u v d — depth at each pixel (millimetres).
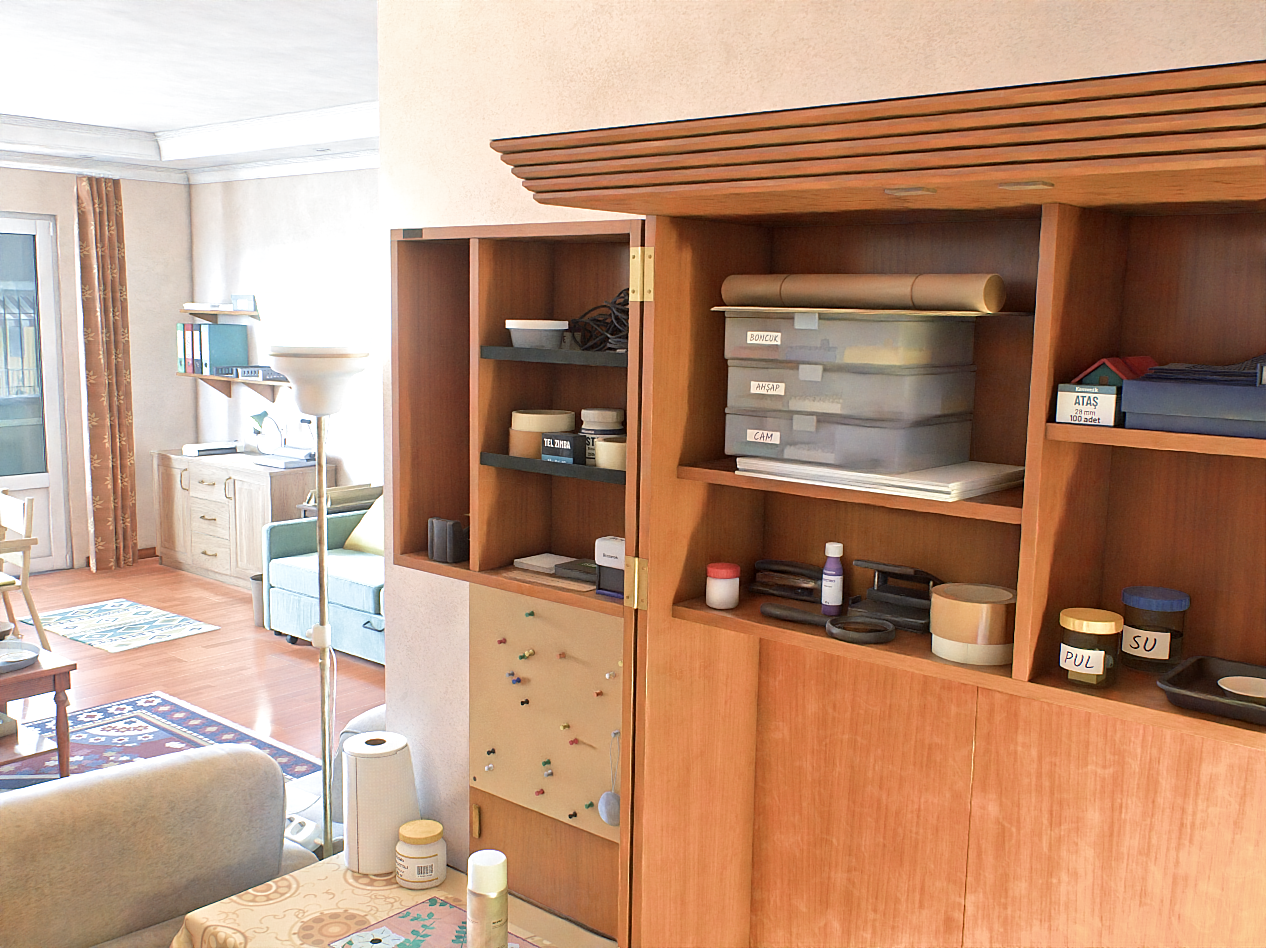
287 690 5579
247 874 2458
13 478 7623
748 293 1562
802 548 1775
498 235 1740
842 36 1693
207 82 5723
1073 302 1333
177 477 7840
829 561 1613
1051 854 1575
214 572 7722
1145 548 1461
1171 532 1440
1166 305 1419
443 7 2199
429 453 1978
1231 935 1441
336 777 2712
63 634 6401
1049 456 1328
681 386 1630
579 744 1947
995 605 1398
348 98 6101
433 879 2280
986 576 1595
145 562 8202
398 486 1939
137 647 6211
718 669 1767
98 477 7658
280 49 4933
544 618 1970
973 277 1360
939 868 1682
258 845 2454
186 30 4615
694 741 1741
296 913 2181
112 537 7724
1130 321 1447
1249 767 1410
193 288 8383
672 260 1588
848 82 1694
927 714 1671
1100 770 1523
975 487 1416
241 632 6532
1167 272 1415
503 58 2115
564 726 1954
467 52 2171
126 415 7776
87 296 7512
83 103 6423
